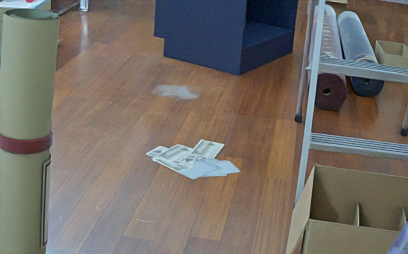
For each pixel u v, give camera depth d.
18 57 0.379
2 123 0.398
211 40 3.206
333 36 3.407
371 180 1.664
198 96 2.854
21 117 0.392
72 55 3.322
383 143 1.923
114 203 1.921
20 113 0.391
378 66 1.915
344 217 1.718
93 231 1.765
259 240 1.783
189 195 2.003
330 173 1.681
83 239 1.722
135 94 2.825
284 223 1.878
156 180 2.082
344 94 2.758
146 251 1.694
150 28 3.956
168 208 1.918
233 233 1.810
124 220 1.834
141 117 2.579
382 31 4.399
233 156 2.293
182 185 2.062
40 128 0.401
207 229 1.821
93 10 4.352
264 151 2.351
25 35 0.374
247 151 2.341
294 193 2.059
